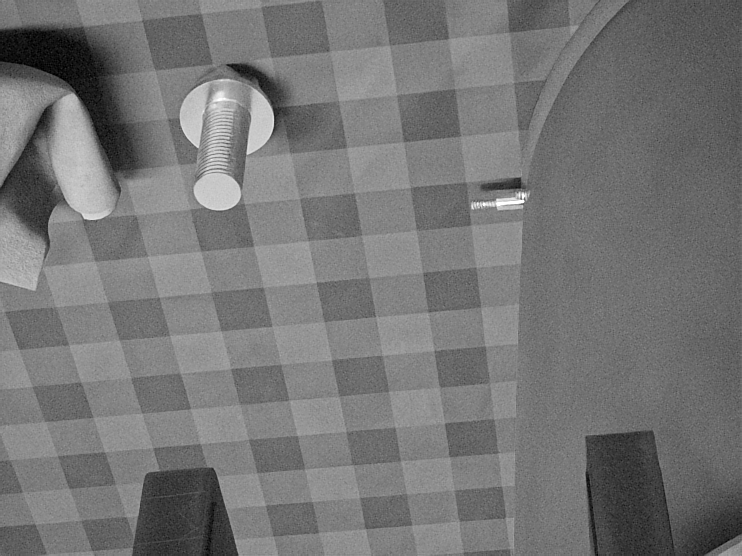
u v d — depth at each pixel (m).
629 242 0.443
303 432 0.690
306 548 0.737
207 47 0.570
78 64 0.575
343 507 0.719
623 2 0.542
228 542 0.105
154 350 0.661
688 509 0.359
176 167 0.603
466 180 0.605
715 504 0.353
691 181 0.436
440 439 0.691
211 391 0.675
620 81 0.505
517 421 0.493
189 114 0.569
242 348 0.660
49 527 0.730
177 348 0.660
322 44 0.568
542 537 0.421
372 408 0.680
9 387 0.675
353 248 0.626
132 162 0.601
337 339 0.656
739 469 0.354
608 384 0.415
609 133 0.491
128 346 0.660
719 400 0.372
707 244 0.413
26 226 0.568
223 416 0.684
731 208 0.415
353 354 0.661
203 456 0.700
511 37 0.565
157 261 0.631
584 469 0.408
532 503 0.440
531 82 0.577
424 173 0.603
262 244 0.625
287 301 0.643
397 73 0.575
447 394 0.675
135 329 0.654
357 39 0.567
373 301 0.643
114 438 0.693
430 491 0.712
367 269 0.632
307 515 0.723
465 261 0.629
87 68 0.576
